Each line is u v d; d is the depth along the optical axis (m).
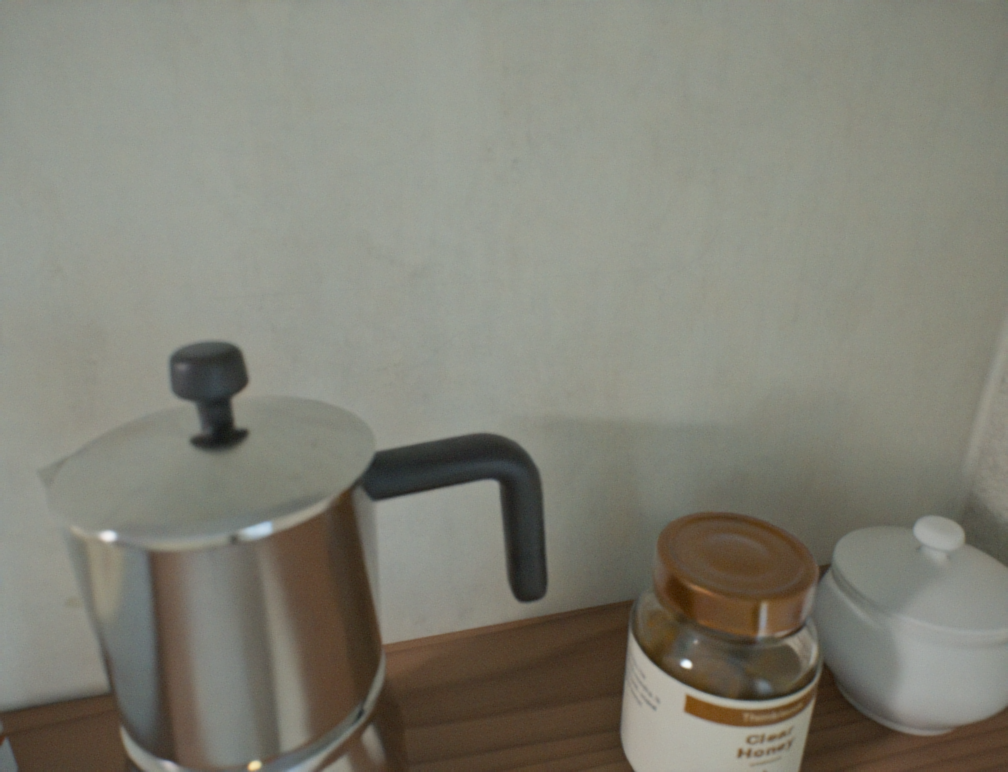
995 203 0.375
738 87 0.316
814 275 0.362
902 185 0.356
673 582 0.260
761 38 0.310
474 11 0.277
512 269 0.319
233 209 0.281
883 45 0.326
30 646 0.326
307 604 0.197
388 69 0.277
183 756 0.204
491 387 0.338
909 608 0.295
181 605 0.181
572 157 0.308
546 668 0.358
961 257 0.382
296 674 0.202
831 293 0.369
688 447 0.382
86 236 0.271
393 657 0.365
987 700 0.291
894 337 0.390
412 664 0.361
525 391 0.344
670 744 0.271
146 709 0.200
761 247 0.348
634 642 0.280
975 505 0.440
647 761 0.284
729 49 0.308
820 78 0.324
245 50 0.262
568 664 0.361
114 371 0.291
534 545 0.246
